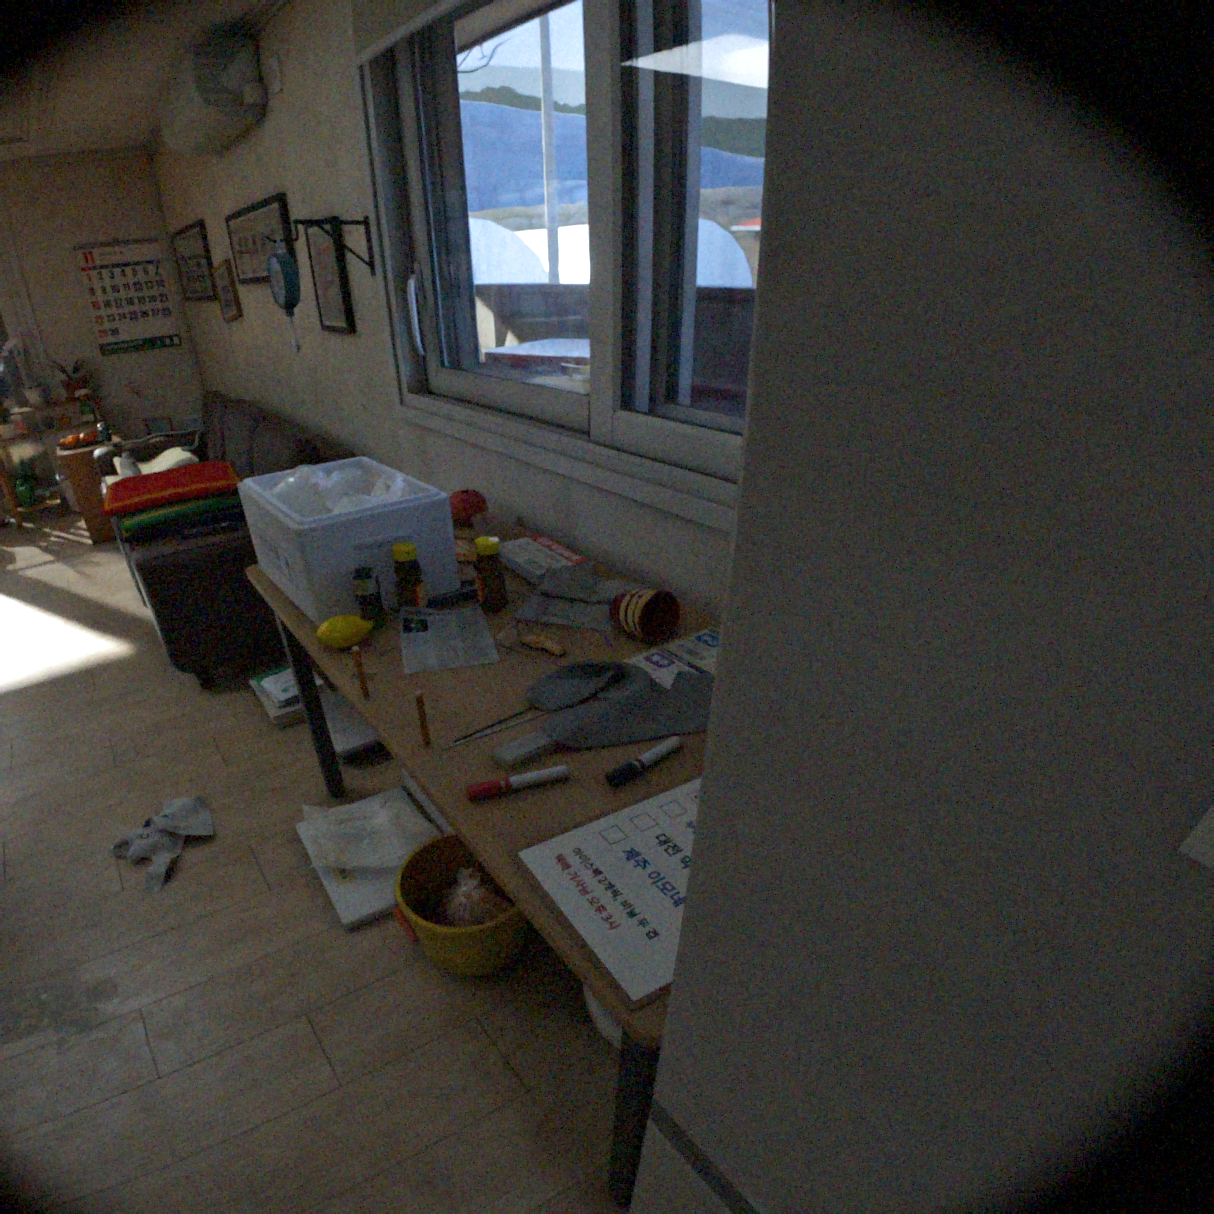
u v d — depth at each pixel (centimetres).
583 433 150.3
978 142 9.1
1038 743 11.9
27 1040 123.4
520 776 84.1
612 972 61.8
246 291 302.8
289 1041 125.5
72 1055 121.3
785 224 12.4
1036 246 9.1
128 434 457.3
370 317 201.3
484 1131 110.1
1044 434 10.1
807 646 15.8
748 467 15.4
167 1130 109.3
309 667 163.0
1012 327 9.9
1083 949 12.2
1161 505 9.1
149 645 266.9
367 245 185.4
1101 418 9.3
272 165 225.7
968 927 14.4
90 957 141.9
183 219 365.1
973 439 11.1
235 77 204.6
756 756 18.6
